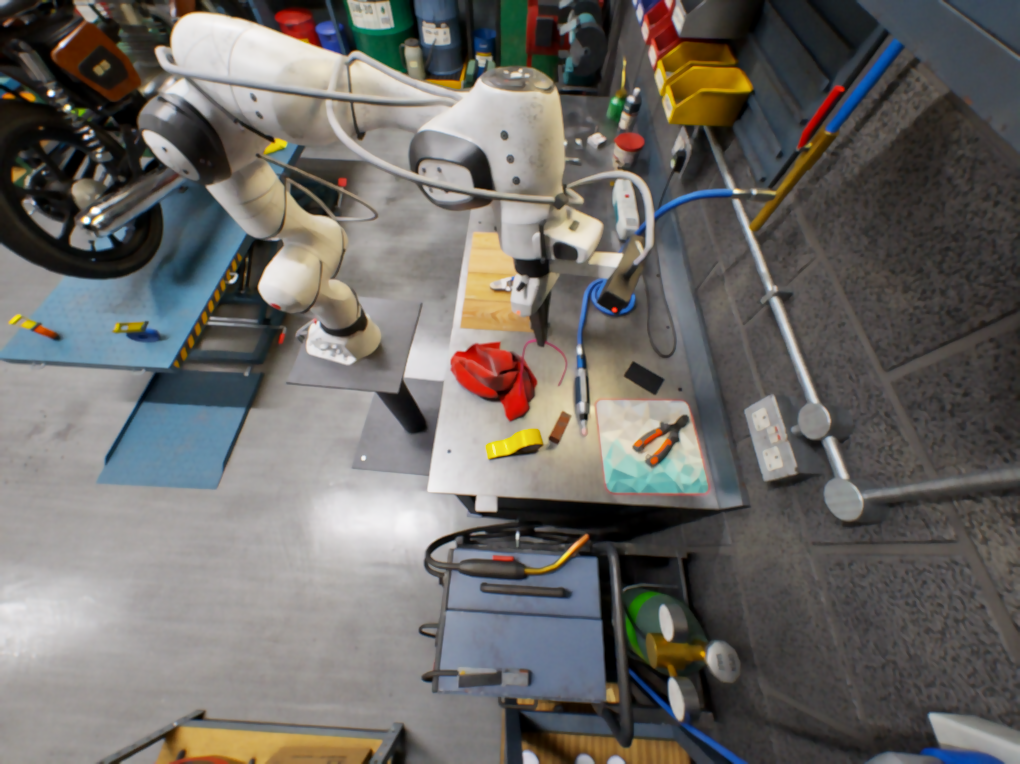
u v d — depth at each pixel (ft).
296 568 5.007
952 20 0.753
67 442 5.782
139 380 6.331
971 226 1.362
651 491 2.775
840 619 1.788
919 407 1.501
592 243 1.350
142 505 5.355
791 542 2.116
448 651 2.506
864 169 1.801
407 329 3.716
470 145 1.172
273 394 6.256
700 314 3.250
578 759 2.823
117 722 4.219
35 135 3.837
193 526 5.233
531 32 7.645
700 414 3.082
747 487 2.525
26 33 3.568
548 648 2.525
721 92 2.618
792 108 2.203
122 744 4.131
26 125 3.730
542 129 1.103
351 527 5.270
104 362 4.453
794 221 2.241
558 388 3.188
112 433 5.867
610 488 2.780
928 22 0.798
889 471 1.601
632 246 1.456
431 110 1.509
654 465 2.872
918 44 0.816
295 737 3.908
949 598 1.362
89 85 4.021
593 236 1.365
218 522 5.266
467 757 4.139
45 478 5.510
